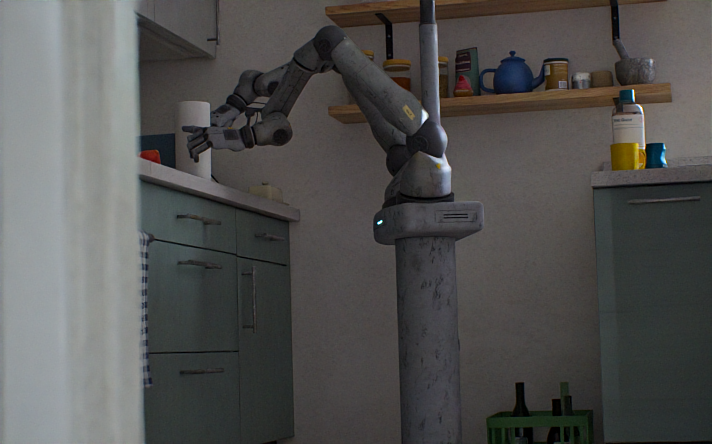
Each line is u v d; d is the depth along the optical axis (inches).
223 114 168.42
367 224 194.39
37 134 45.68
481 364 189.33
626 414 162.27
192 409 155.84
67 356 45.08
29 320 45.21
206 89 201.24
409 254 160.17
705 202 162.24
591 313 186.64
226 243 169.91
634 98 182.82
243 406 173.08
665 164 166.36
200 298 160.11
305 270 195.82
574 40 190.09
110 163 47.41
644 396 161.99
